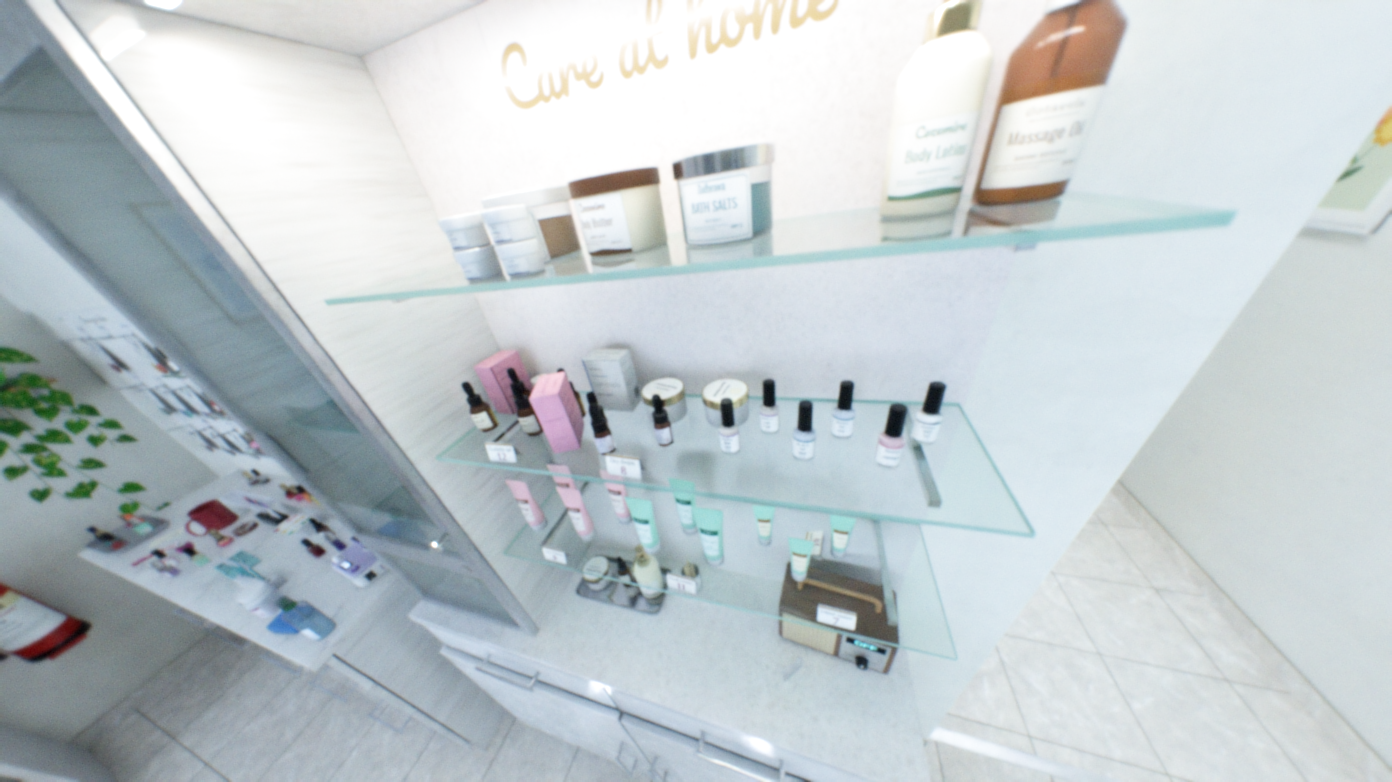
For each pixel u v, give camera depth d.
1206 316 0.374
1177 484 1.541
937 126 0.258
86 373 1.524
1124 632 1.356
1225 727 1.117
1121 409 0.447
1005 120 0.256
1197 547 1.452
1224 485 1.370
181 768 1.445
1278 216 0.322
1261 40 0.276
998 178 0.270
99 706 1.587
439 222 0.335
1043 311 0.414
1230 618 1.325
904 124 0.270
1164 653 1.287
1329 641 1.083
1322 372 1.124
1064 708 1.207
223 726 1.553
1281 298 1.230
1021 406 0.480
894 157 0.285
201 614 1.010
